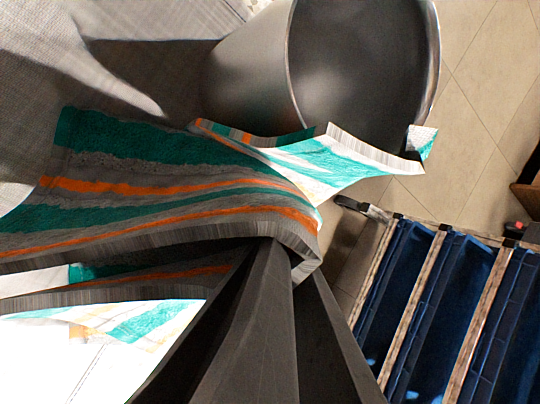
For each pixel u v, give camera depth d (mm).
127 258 190
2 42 160
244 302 57
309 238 77
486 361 884
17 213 154
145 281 92
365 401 59
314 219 85
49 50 167
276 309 57
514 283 897
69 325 177
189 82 200
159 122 195
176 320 191
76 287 96
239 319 53
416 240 1315
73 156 170
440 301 1017
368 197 1559
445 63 1667
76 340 180
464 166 1890
